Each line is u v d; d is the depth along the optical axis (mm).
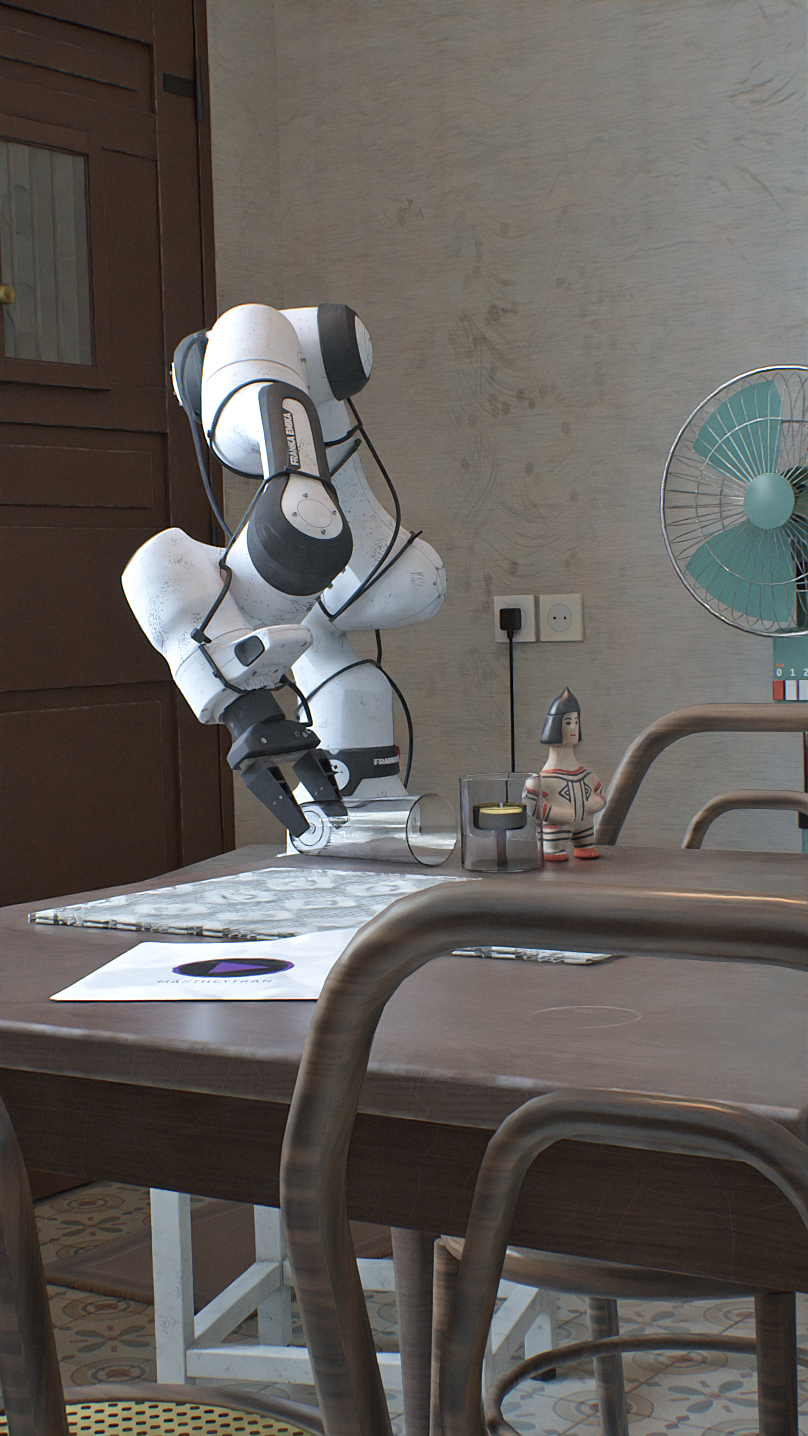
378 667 2733
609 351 3903
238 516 4180
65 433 3818
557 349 3961
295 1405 1497
